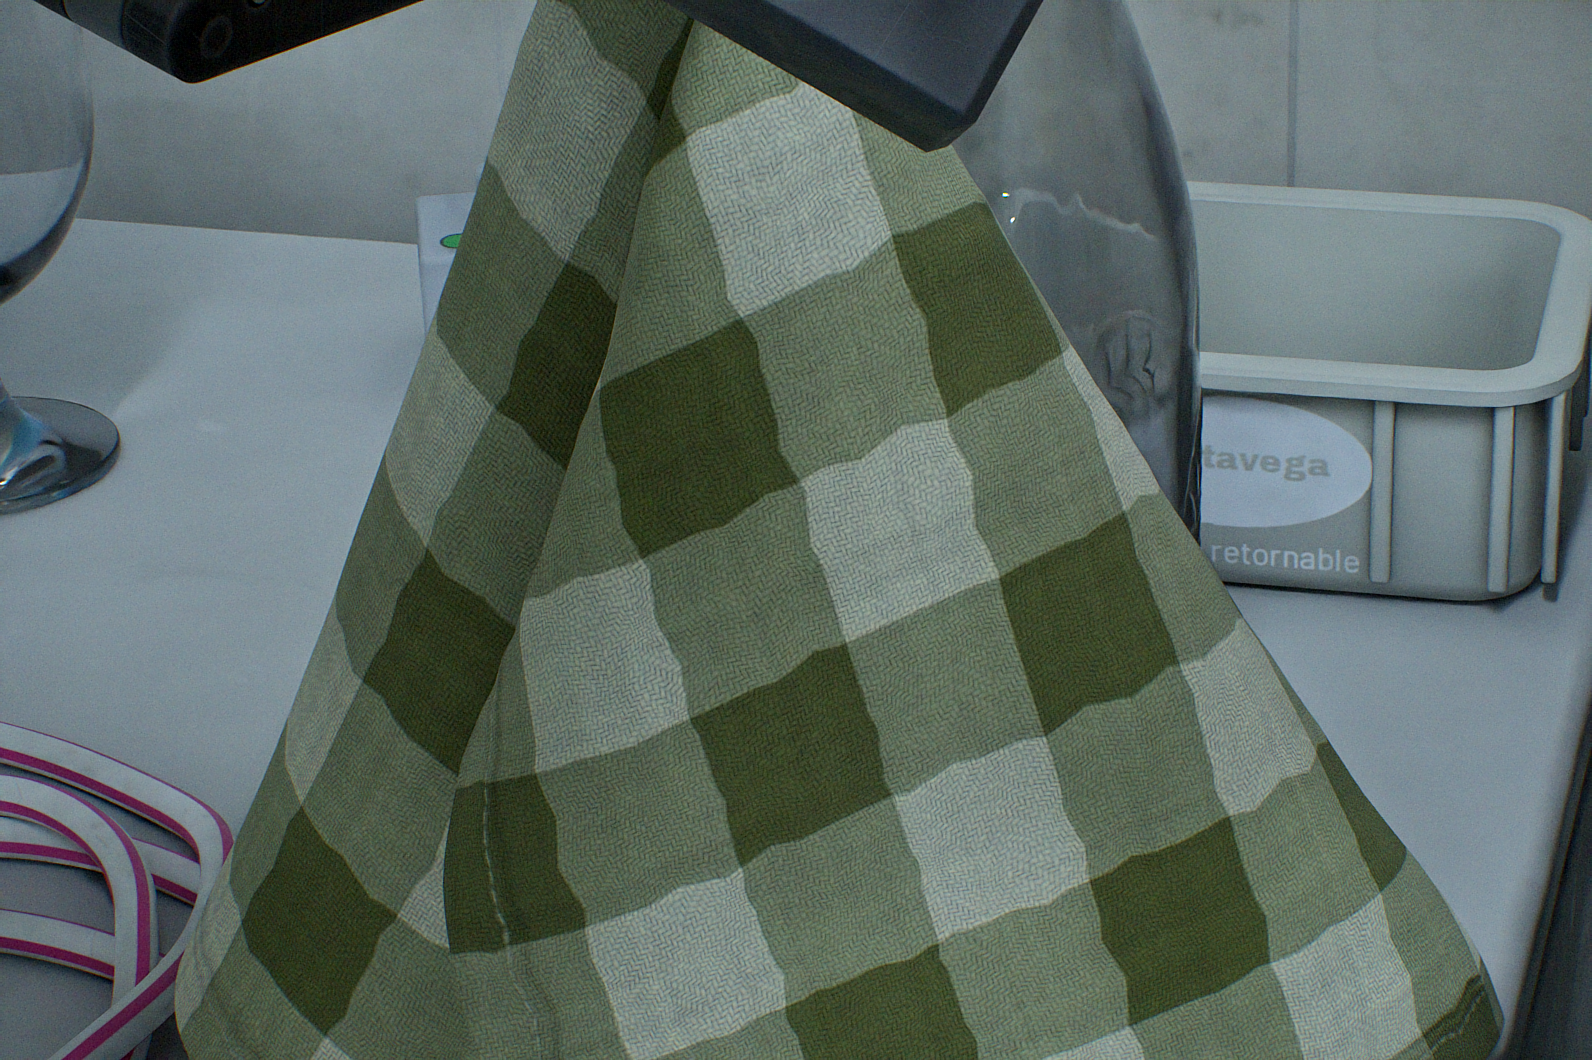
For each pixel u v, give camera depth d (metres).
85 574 0.807
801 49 0.369
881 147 0.518
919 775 0.542
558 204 0.532
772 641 0.529
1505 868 0.683
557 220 0.533
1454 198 0.832
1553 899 0.699
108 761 0.719
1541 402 0.755
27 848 0.699
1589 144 0.914
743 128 0.511
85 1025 0.653
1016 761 0.545
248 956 0.579
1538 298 0.828
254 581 0.801
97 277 0.955
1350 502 0.766
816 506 0.526
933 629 0.536
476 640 0.550
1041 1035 0.558
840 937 0.547
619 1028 0.546
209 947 0.589
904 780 0.541
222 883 0.592
